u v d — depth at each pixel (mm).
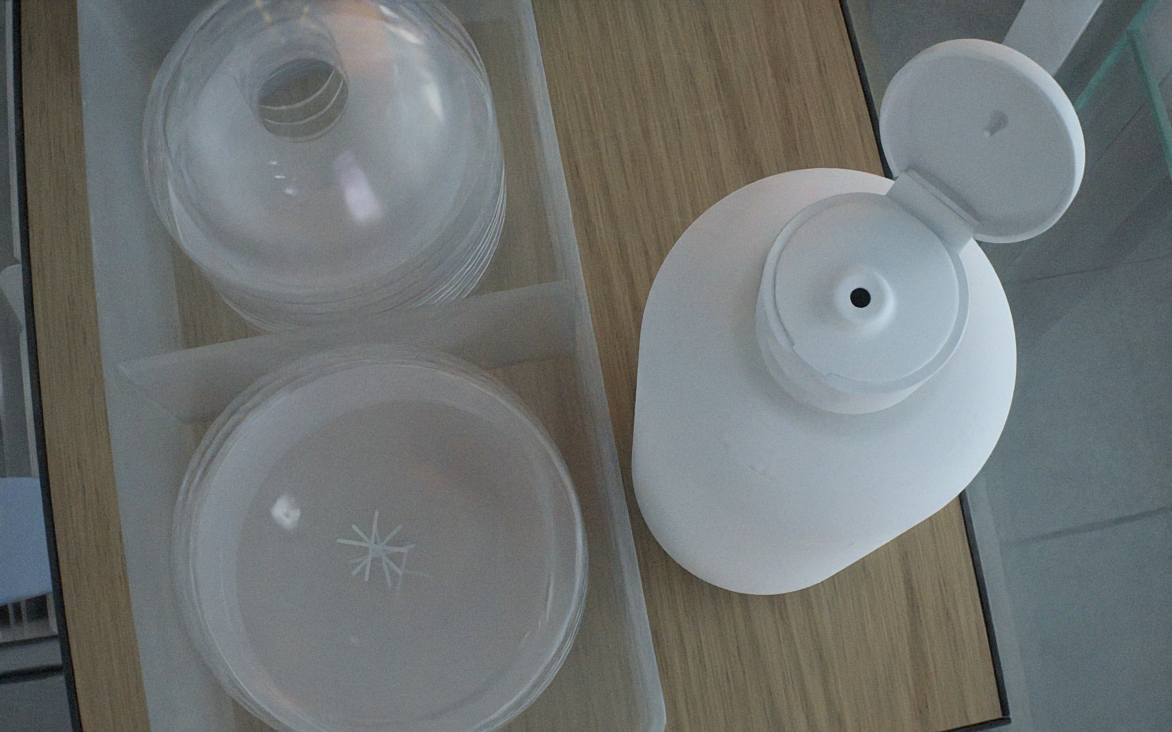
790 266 248
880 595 407
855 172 287
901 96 246
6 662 713
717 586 408
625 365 422
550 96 441
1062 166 236
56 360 425
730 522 293
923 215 253
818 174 285
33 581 685
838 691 402
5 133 963
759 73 442
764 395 268
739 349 270
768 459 269
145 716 401
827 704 401
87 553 412
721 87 441
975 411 271
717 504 284
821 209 252
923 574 408
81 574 410
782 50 444
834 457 267
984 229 247
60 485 416
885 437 266
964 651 403
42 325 427
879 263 247
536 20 446
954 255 250
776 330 247
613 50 444
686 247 283
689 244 283
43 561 688
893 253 247
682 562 397
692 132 438
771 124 438
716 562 357
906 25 1744
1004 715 399
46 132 441
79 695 403
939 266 248
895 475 268
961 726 399
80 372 424
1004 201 247
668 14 447
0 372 892
